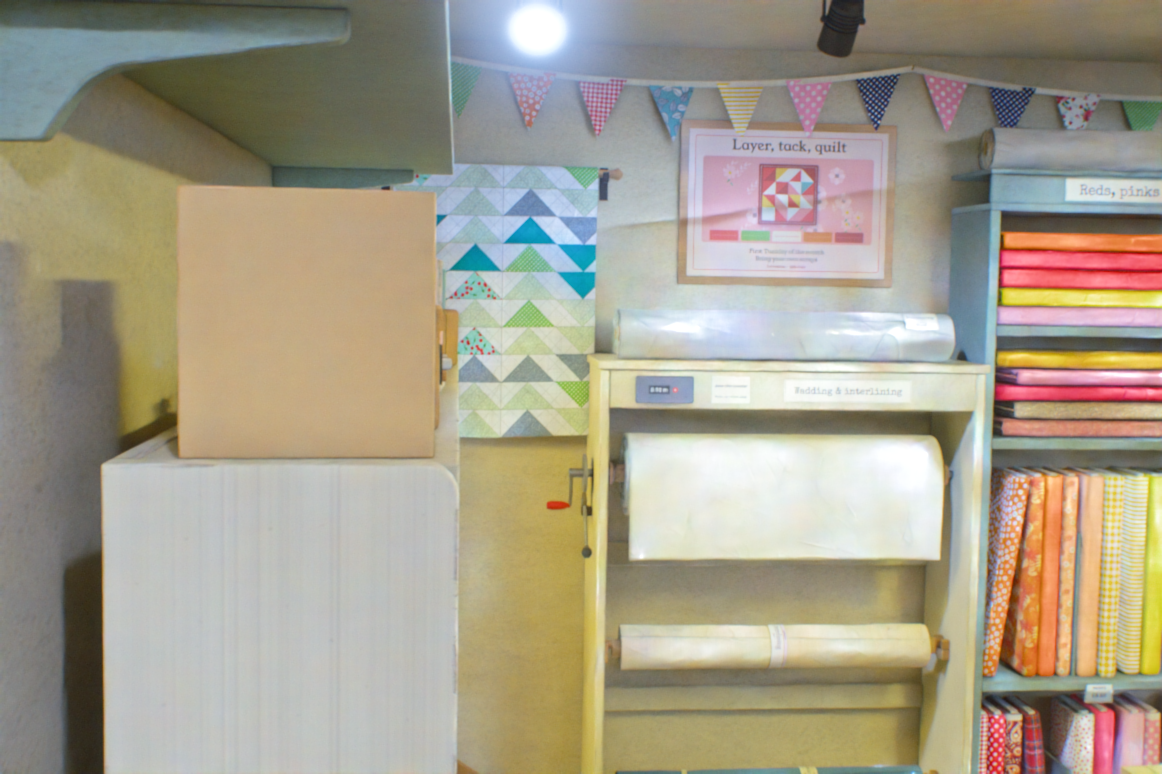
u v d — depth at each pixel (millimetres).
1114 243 3791
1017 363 3800
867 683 4089
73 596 1029
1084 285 3788
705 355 3665
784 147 3955
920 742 4114
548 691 4031
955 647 3835
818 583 4081
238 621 801
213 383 825
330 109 1364
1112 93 4046
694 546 3711
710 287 3982
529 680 4023
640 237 3952
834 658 3831
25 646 914
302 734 809
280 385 831
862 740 4131
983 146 3835
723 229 3958
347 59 1047
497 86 3881
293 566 801
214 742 805
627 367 3594
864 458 3752
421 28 911
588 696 3840
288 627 804
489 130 3889
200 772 805
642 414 3992
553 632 4019
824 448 3759
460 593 3984
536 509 3986
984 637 3868
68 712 1018
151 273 1280
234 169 1748
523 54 3881
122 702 798
